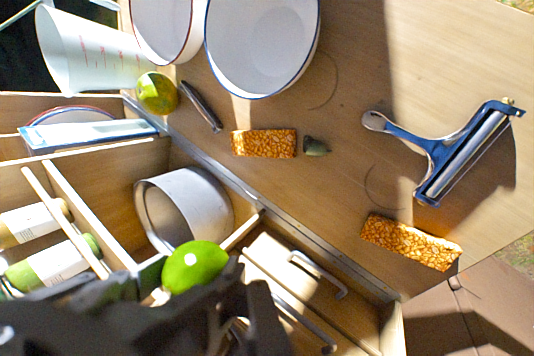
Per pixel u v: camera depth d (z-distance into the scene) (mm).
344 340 242
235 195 376
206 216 329
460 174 194
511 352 281
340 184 267
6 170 210
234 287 100
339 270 320
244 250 290
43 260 179
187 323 69
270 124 286
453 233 217
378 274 287
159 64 272
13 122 316
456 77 169
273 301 82
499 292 428
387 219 244
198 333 81
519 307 409
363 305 300
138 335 50
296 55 230
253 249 306
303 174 289
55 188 246
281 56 239
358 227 276
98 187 329
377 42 189
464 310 347
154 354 53
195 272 123
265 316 71
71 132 304
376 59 195
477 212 198
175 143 411
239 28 240
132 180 387
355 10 188
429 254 226
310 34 207
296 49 227
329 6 197
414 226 237
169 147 424
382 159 229
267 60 250
